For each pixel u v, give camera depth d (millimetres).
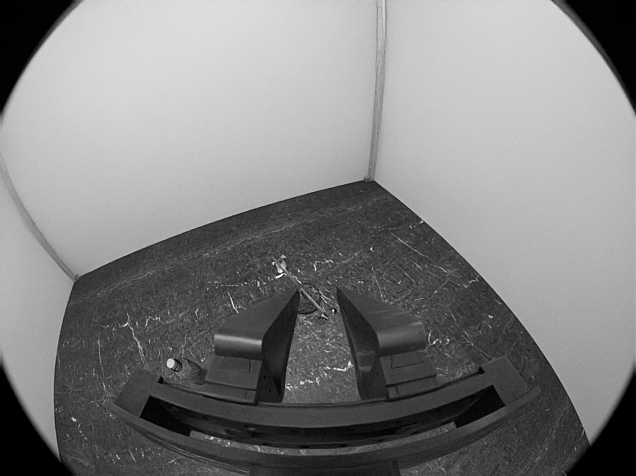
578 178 143
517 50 139
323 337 359
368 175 767
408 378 53
